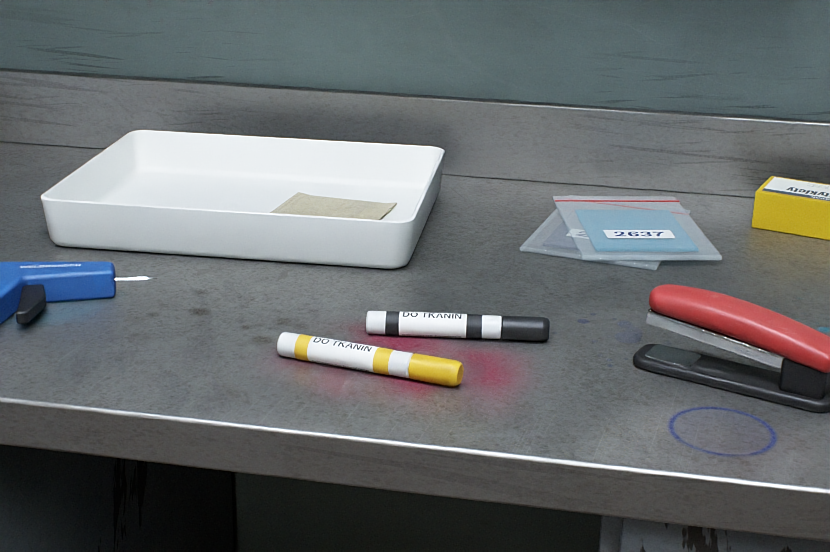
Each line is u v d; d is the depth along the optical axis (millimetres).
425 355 867
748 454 784
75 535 1096
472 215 1211
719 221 1209
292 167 1291
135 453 828
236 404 833
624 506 774
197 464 822
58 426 833
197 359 896
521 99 1311
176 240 1082
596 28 1272
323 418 817
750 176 1275
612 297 1022
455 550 1512
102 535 1153
